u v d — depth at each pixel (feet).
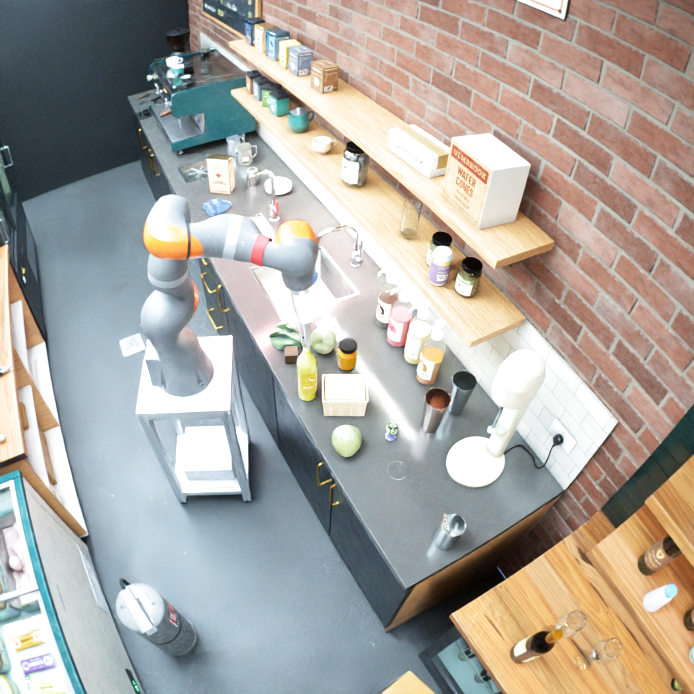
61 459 8.478
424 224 6.569
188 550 8.083
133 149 15.430
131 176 15.153
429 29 5.152
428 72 5.503
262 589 7.778
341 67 7.114
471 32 4.630
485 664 4.559
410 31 5.442
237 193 9.437
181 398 6.710
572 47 3.680
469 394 6.227
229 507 8.665
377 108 6.472
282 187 9.444
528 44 4.087
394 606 6.159
